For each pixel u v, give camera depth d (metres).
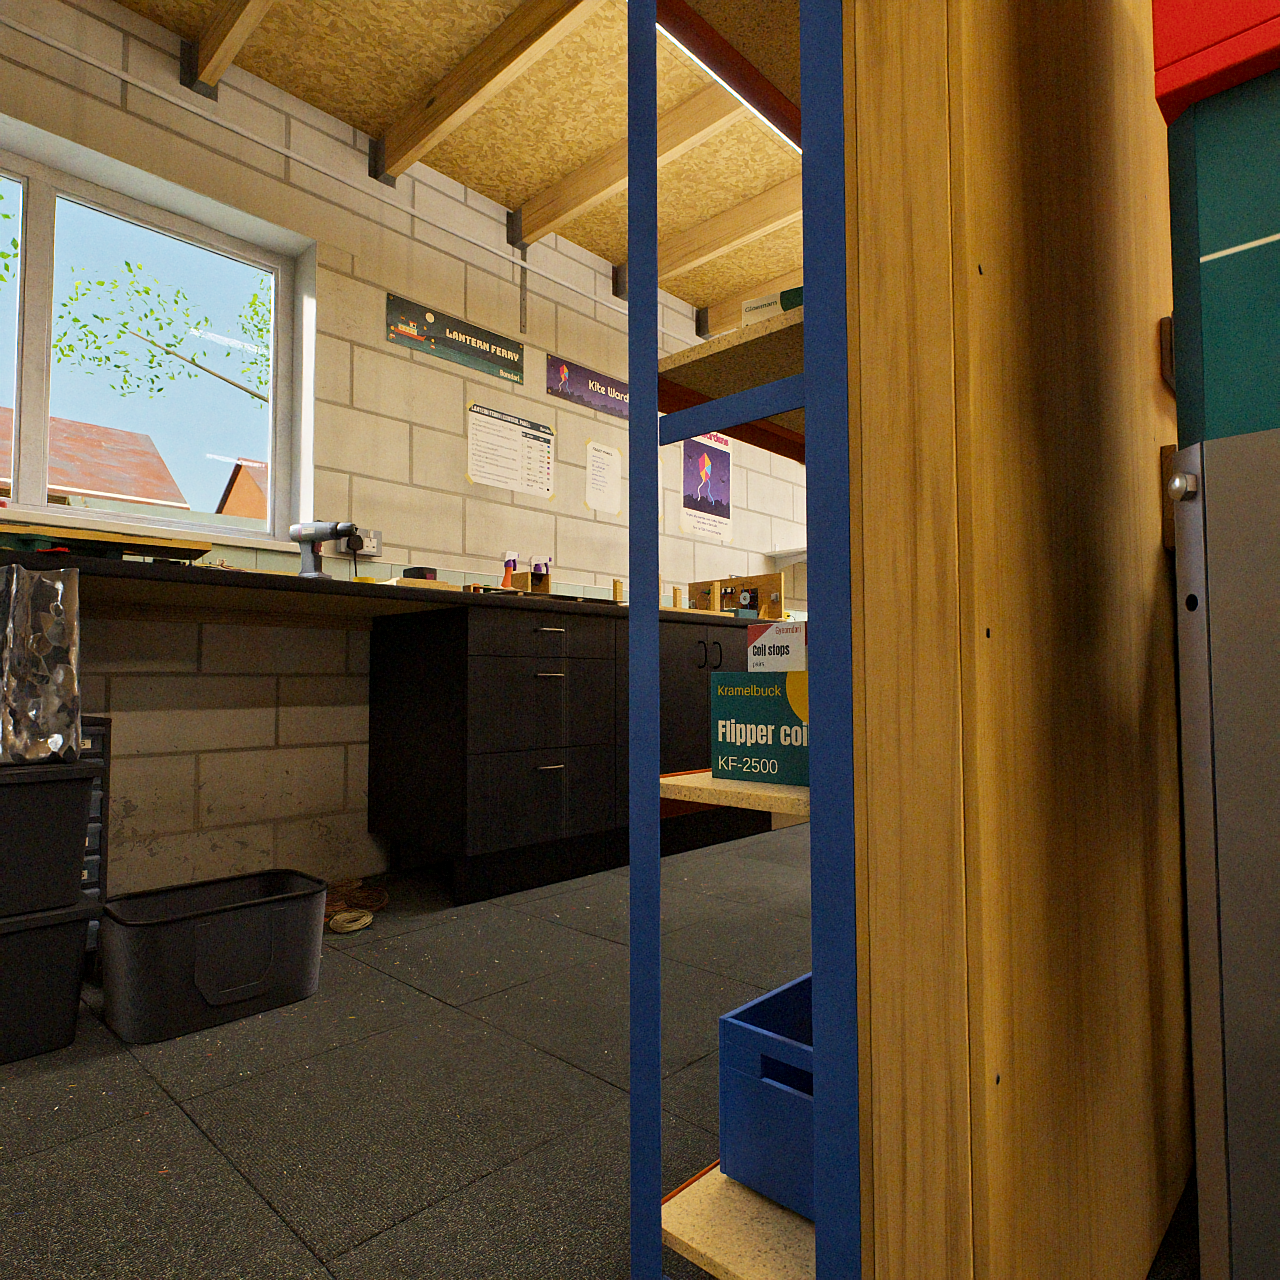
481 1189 1.028
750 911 2.264
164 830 2.251
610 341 3.612
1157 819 0.975
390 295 2.814
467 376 3.043
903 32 0.629
